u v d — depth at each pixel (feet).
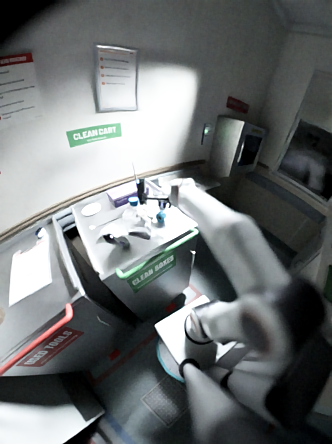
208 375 1.567
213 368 1.556
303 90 2.985
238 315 0.597
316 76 2.487
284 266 6.551
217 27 1.315
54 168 1.618
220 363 1.573
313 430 2.371
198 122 3.156
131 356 3.327
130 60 1.220
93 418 1.738
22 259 1.355
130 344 3.527
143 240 2.058
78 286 1.395
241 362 1.206
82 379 2.483
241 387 0.792
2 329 0.789
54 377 1.732
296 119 3.917
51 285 1.318
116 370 2.983
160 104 2.194
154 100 2.052
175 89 2.113
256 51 2.167
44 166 1.464
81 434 1.638
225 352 1.843
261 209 7.108
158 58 1.429
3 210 1.217
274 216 6.797
